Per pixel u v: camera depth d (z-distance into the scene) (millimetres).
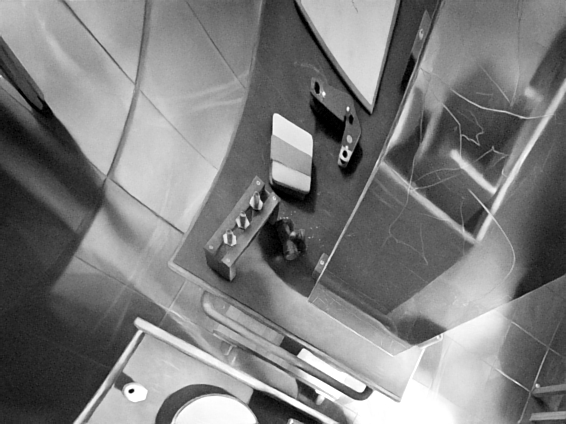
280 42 650
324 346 655
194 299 1198
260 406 477
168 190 1192
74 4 1174
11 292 1060
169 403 439
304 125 658
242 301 606
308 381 1104
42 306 1072
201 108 1245
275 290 627
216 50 1276
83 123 1144
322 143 669
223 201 603
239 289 605
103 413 416
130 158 1168
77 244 1106
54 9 1160
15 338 1053
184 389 446
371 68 700
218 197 601
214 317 618
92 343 1097
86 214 1120
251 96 629
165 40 1230
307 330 644
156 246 1168
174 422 429
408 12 728
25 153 1102
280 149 616
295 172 625
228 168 609
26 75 1077
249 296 611
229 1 1297
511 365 1674
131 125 1178
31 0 1149
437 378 1528
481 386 1609
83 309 1096
